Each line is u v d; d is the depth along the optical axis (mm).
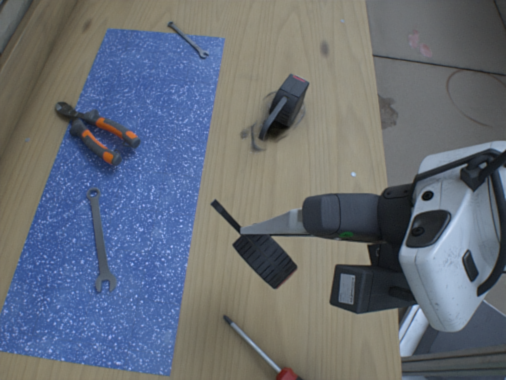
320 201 278
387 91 1891
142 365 474
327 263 551
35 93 673
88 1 800
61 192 583
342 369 483
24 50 632
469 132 1798
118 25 766
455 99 1895
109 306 507
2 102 591
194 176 607
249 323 506
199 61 725
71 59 716
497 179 202
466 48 2089
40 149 618
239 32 770
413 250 208
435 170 234
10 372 461
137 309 507
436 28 2156
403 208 268
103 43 739
